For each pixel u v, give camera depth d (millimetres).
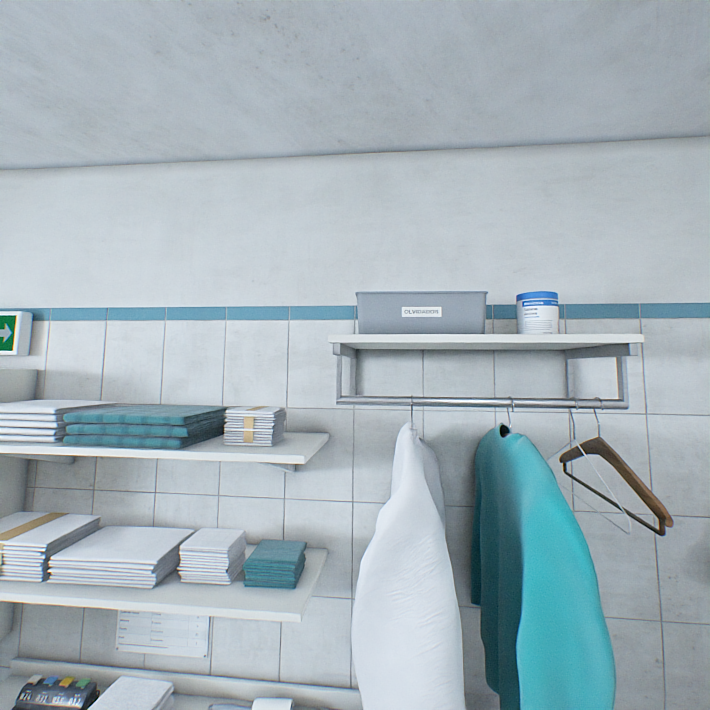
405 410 1216
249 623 1194
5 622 1244
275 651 1178
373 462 1208
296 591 963
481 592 1063
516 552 789
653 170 1214
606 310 1185
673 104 1065
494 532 959
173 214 1365
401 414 1214
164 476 1271
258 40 864
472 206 1261
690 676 1062
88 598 930
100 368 1333
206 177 1368
